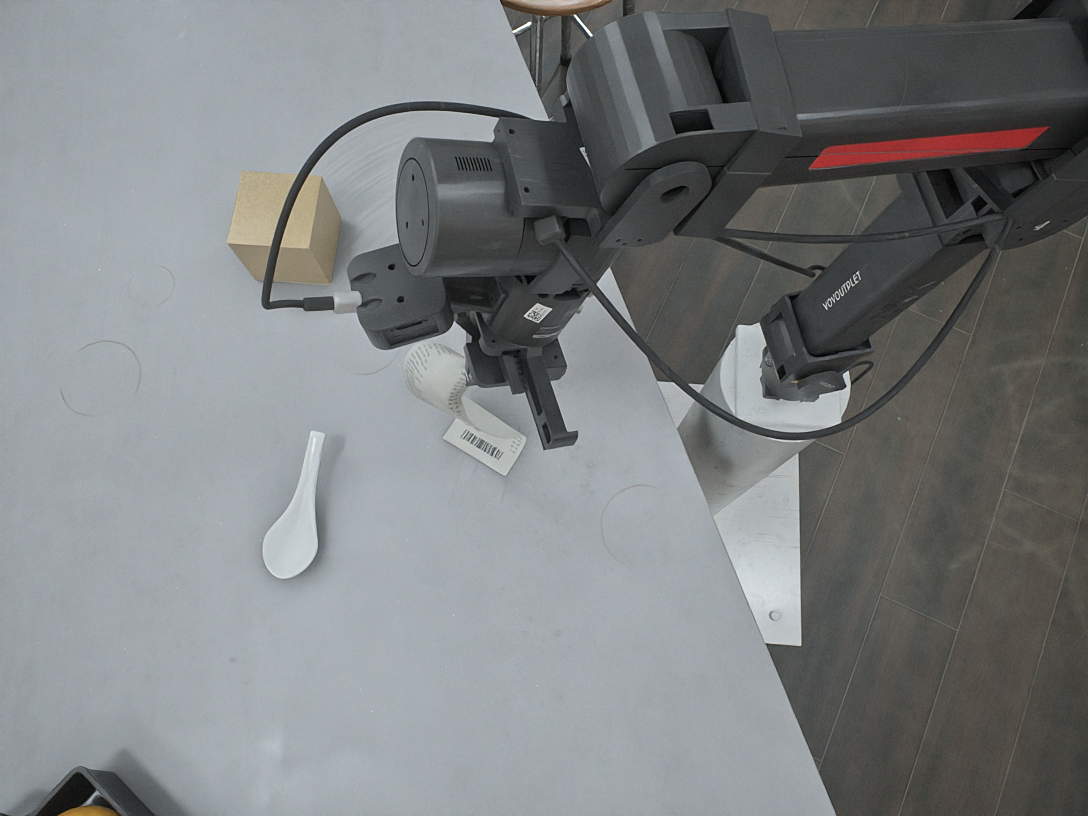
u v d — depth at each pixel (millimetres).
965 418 1575
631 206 327
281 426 744
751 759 660
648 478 729
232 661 684
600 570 705
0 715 672
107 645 688
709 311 1643
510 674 680
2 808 652
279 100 849
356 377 758
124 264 793
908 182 491
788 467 1535
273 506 723
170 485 729
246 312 778
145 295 784
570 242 363
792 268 512
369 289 406
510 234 351
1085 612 1467
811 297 630
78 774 618
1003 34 358
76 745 665
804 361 644
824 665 1442
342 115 843
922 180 482
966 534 1509
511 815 649
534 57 1353
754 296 1653
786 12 1861
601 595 699
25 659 685
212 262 794
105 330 773
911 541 1506
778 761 660
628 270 1671
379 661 684
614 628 691
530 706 673
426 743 665
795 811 649
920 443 1561
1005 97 345
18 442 741
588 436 741
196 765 660
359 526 717
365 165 825
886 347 1619
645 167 313
